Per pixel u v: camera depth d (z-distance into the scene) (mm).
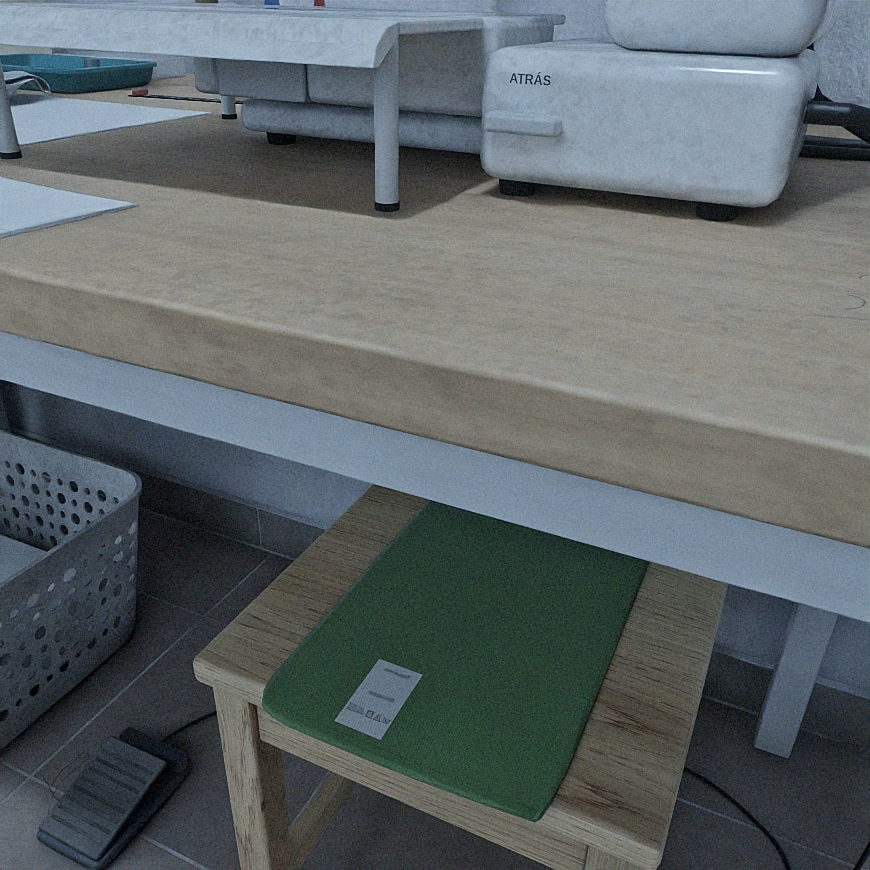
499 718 497
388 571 626
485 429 252
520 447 249
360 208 418
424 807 528
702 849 919
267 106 566
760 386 236
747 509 225
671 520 272
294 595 606
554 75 405
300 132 564
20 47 1023
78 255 335
